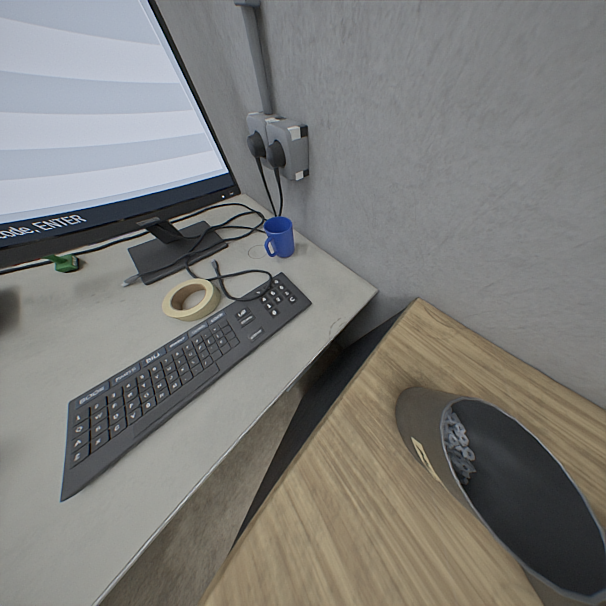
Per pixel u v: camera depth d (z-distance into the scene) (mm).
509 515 137
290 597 144
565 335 193
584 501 119
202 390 257
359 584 147
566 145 126
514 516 136
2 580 193
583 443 197
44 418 255
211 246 443
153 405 243
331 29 179
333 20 174
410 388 213
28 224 287
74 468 216
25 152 253
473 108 141
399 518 163
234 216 540
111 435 228
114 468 224
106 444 225
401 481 174
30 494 219
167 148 324
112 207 325
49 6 221
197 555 712
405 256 271
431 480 175
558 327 192
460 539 159
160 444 234
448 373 230
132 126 288
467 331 264
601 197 130
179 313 313
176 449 230
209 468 220
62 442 240
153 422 233
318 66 204
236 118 388
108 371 286
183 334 304
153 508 206
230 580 148
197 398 261
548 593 141
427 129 165
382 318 458
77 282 391
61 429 248
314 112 238
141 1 247
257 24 227
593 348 185
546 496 132
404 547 155
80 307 354
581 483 181
